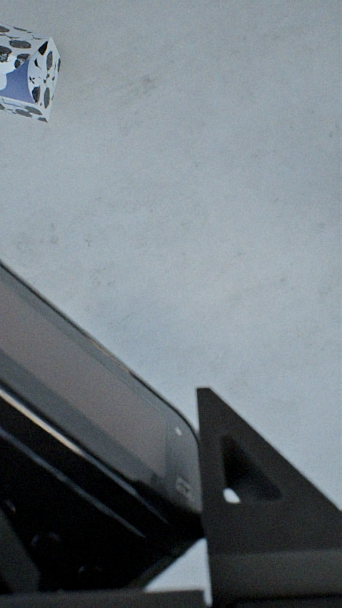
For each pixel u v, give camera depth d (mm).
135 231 412
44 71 370
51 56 375
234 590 99
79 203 409
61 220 410
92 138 406
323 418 428
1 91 379
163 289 416
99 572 116
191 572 434
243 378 424
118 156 408
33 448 107
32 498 110
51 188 408
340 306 422
